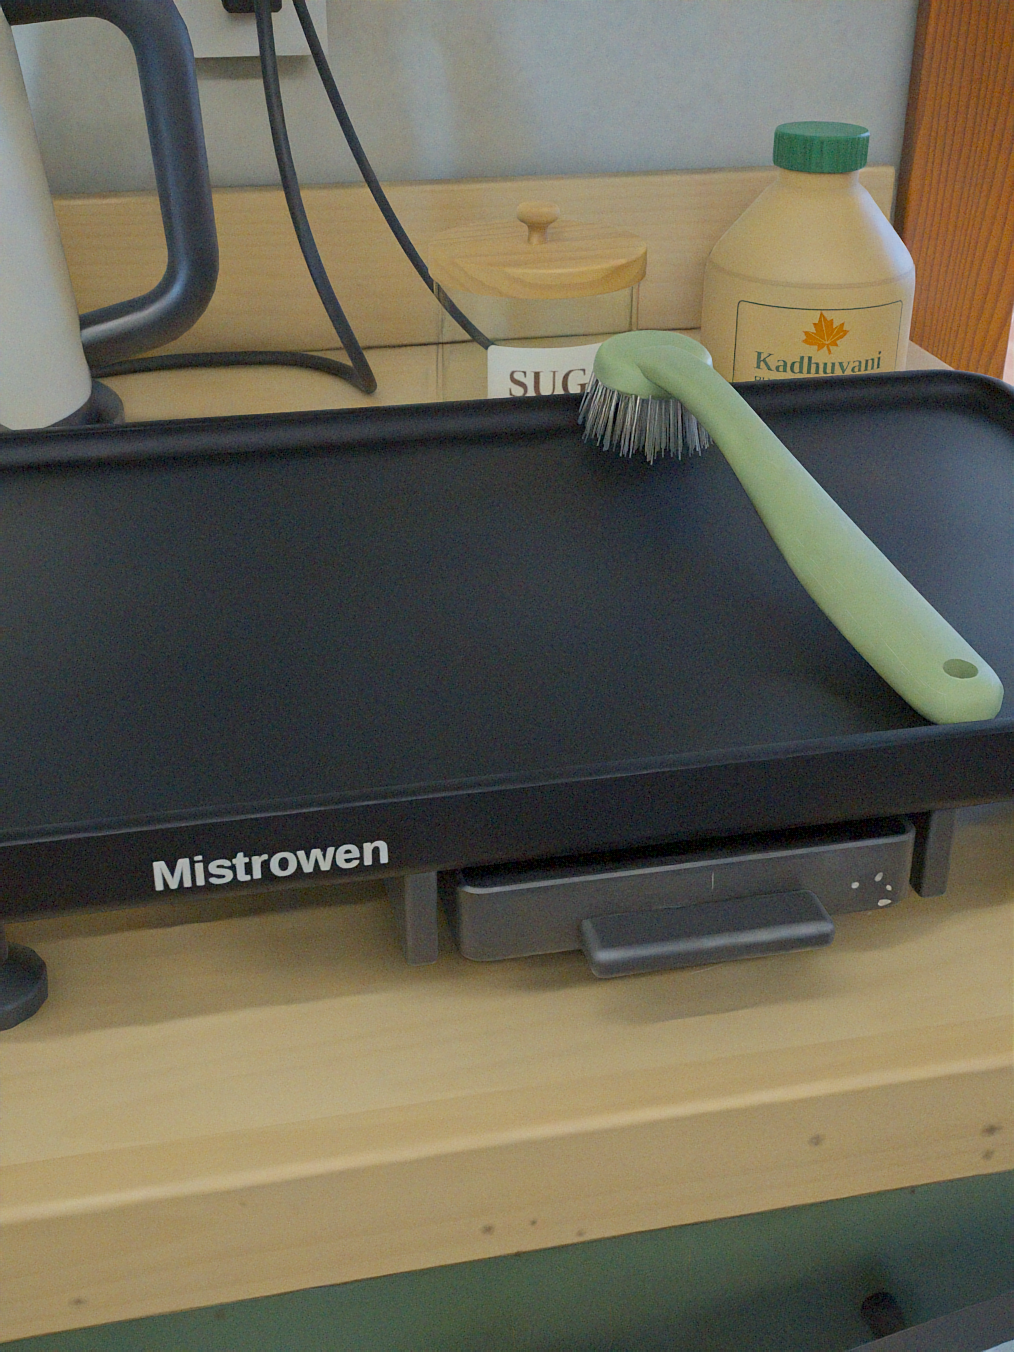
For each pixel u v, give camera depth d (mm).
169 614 475
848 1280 453
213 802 386
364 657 451
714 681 440
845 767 393
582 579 498
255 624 469
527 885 388
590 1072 387
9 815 380
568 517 541
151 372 860
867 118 921
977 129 920
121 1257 360
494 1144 369
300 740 411
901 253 729
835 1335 463
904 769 397
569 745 410
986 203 941
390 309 891
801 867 404
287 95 849
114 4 657
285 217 857
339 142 865
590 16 864
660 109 894
